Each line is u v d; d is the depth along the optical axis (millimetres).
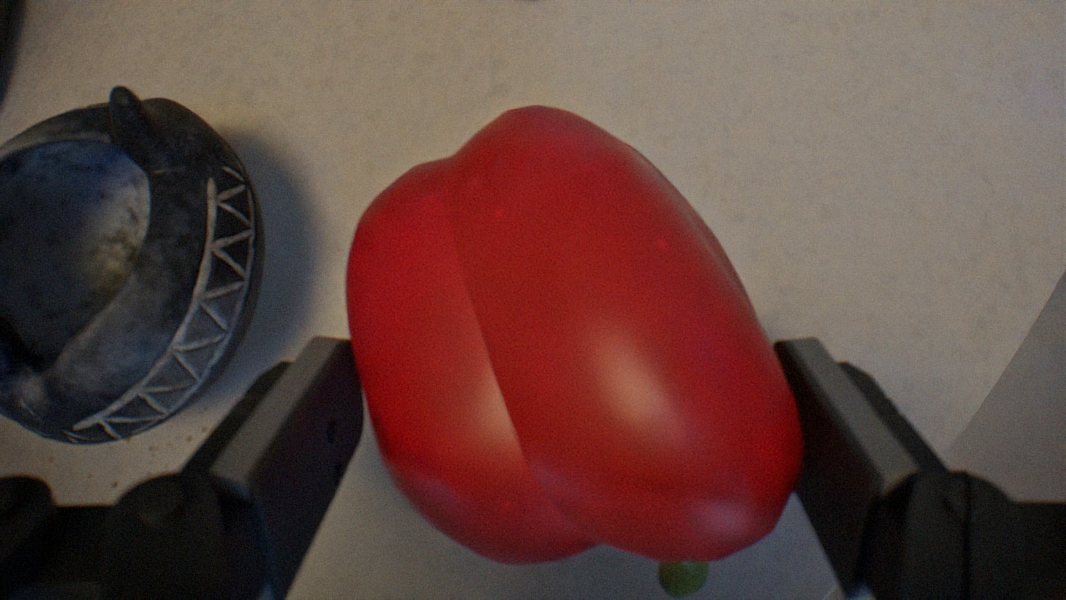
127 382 81
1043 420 766
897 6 188
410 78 171
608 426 64
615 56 177
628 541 61
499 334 75
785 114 166
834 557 59
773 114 166
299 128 161
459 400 71
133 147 102
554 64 175
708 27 183
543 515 65
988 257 140
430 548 102
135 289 86
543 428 67
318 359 79
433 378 73
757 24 184
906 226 146
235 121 161
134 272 88
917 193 152
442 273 83
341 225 146
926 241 144
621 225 83
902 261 141
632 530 60
